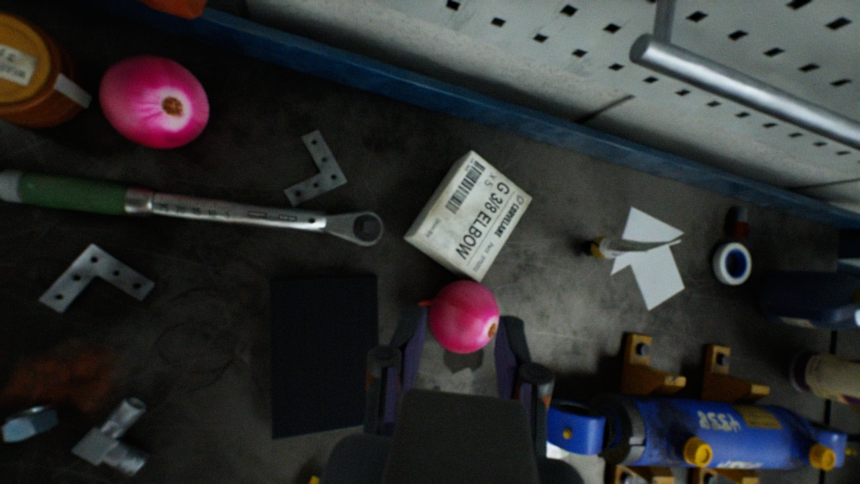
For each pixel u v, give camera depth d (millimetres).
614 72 354
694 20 307
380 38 400
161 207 350
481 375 460
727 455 436
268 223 378
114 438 338
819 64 300
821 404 632
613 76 360
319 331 381
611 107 466
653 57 220
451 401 98
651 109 452
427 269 444
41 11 346
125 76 303
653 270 538
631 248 428
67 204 328
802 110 252
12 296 335
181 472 368
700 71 228
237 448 382
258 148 396
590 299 508
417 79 395
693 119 459
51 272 343
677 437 408
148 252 365
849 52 283
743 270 574
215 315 380
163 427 365
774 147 496
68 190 324
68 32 352
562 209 499
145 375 362
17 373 335
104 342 353
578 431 390
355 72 391
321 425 379
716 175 511
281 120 403
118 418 337
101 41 359
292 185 404
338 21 383
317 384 379
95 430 332
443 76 455
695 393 555
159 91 312
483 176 413
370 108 430
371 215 405
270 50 375
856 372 541
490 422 93
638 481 522
